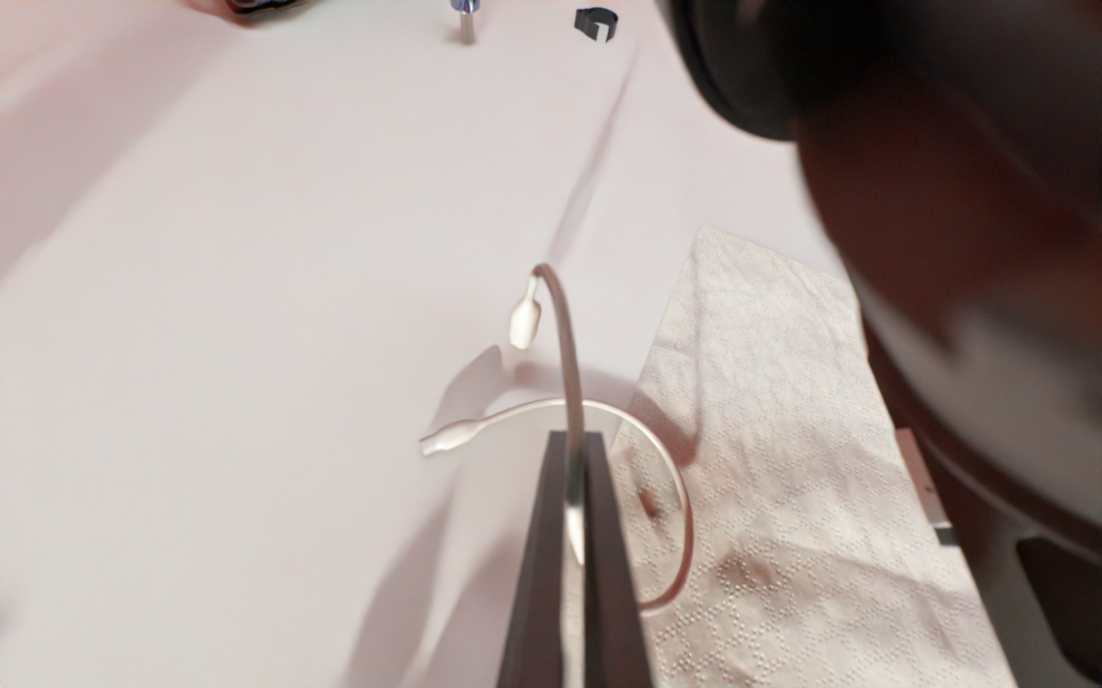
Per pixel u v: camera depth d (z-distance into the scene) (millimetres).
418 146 270
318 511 163
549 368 205
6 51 265
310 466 170
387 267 222
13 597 140
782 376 218
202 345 189
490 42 340
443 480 174
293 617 146
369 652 144
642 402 201
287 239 223
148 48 284
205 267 208
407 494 170
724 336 226
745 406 207
